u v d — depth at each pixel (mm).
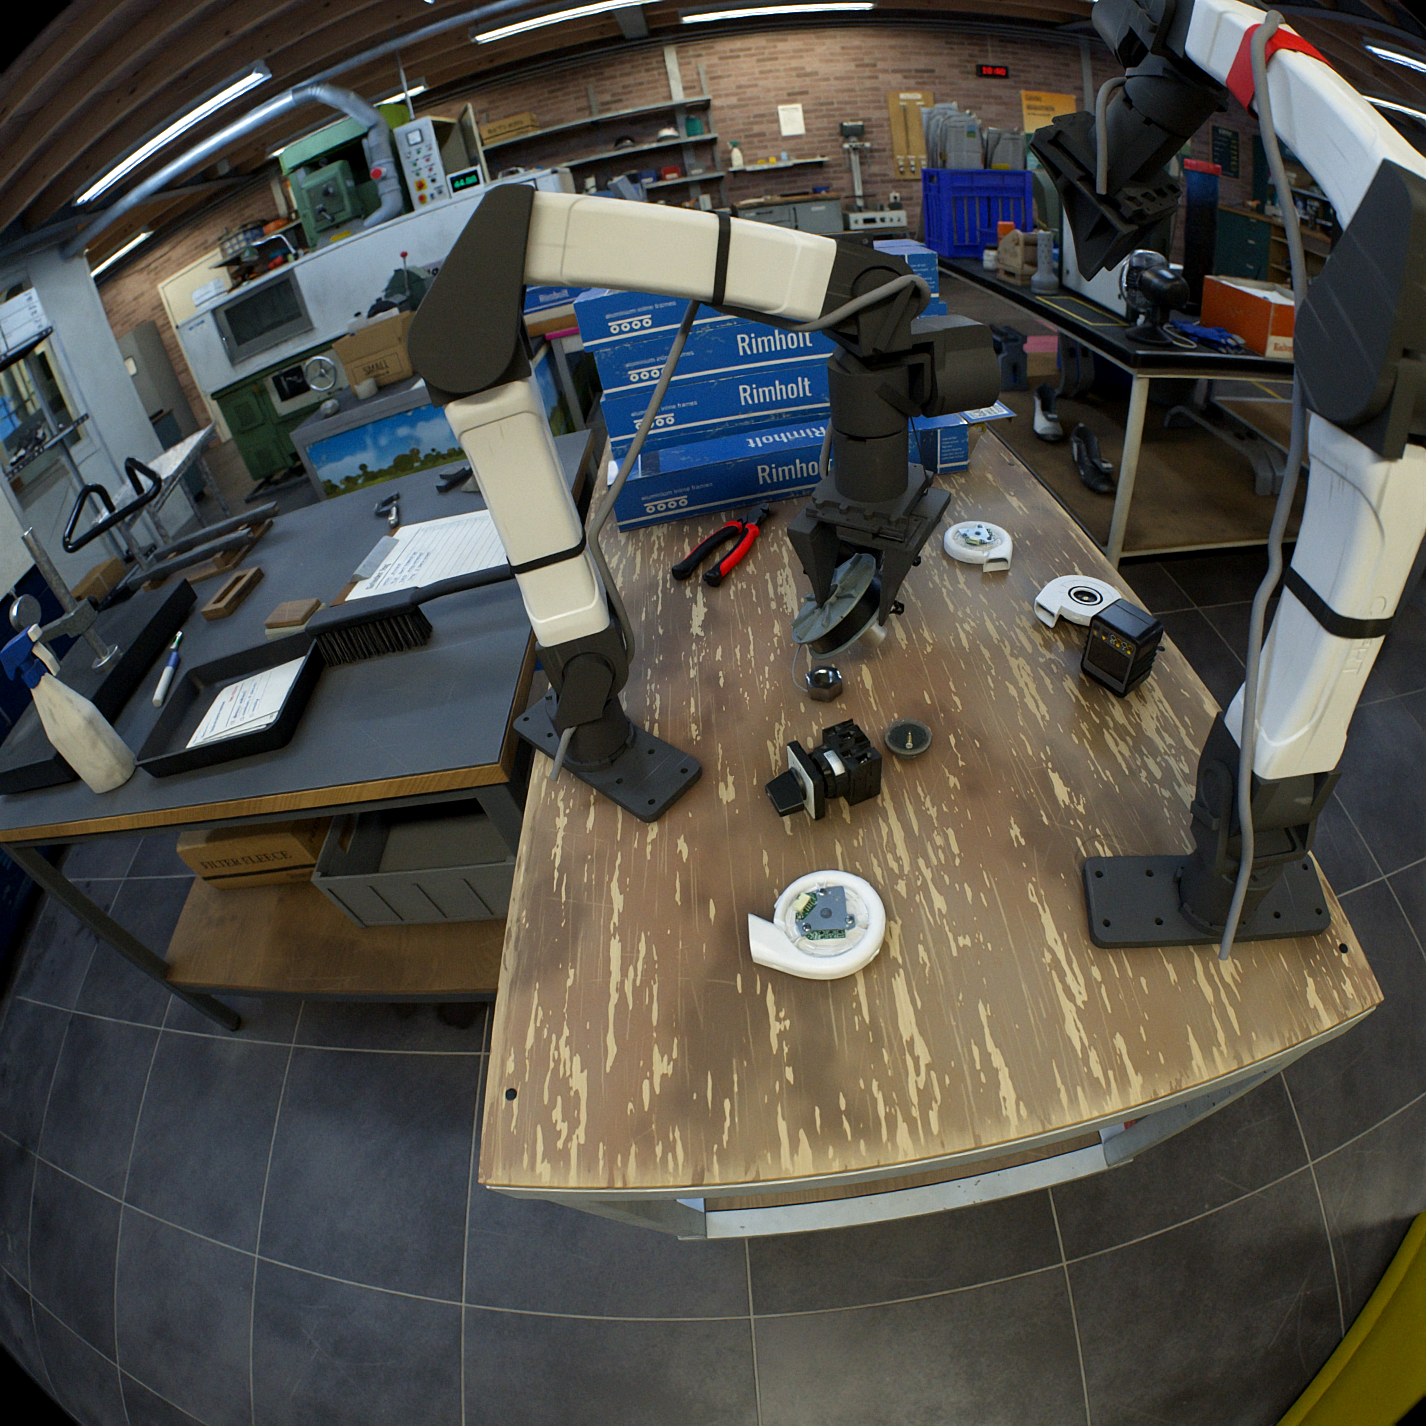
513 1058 424
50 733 609
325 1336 760
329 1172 1015
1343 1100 804
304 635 794
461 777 633
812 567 544
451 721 673
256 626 919
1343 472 216
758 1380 726
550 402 2218
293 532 1177
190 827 714
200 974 1083
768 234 346
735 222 341
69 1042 1206
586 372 2833
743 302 373
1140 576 1945
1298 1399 409
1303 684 279
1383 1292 469
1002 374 2667
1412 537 209
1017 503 837
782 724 615
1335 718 281
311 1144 1058
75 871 1693
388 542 1000
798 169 5100
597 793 589
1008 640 651
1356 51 1716
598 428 2495
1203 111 251
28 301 2040
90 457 3189
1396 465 190
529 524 439
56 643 1828
